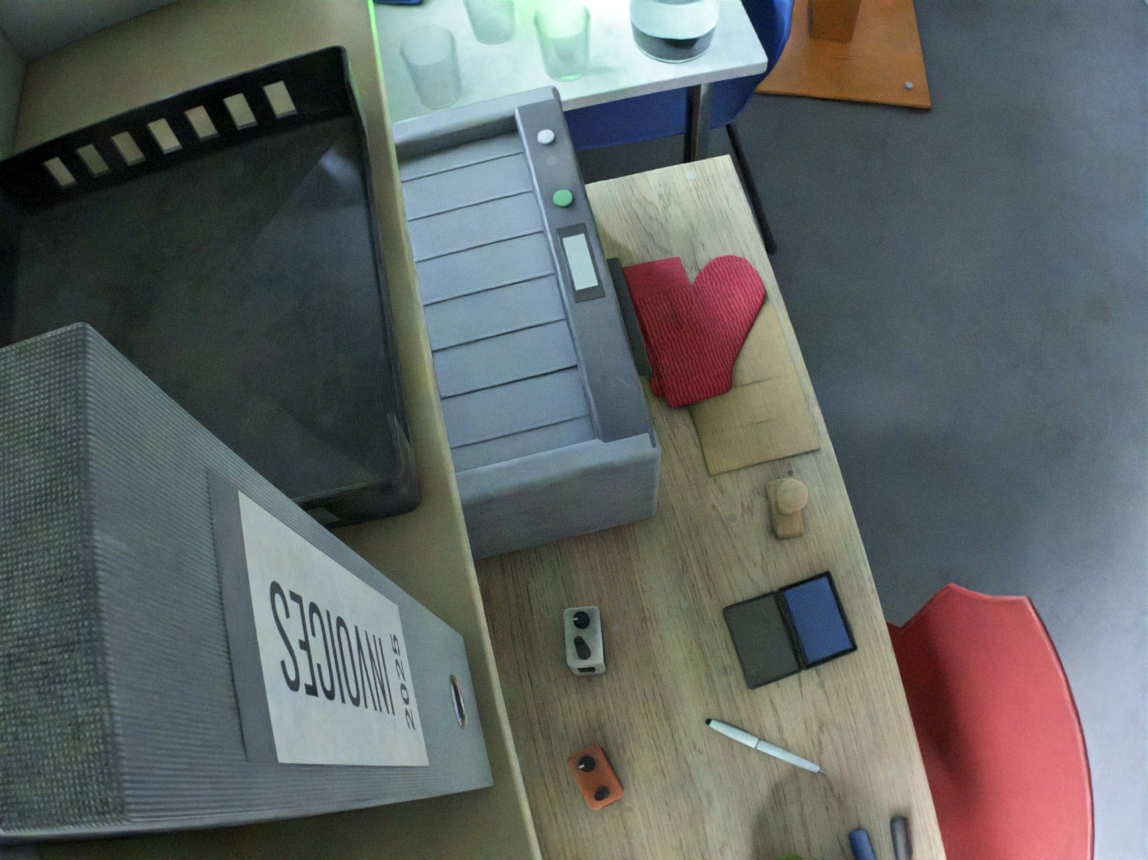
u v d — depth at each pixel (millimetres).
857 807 927
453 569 448
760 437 1056
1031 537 1731
